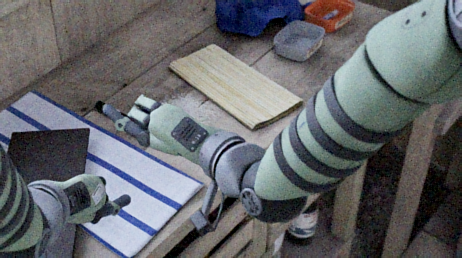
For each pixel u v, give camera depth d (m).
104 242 0.986
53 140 1.143
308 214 1.675
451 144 2.040
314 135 0.639
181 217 1.010
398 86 0.540
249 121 1.147
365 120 0.591
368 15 1.378
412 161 1.599
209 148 0.817
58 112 1.239
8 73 1.283
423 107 0.567
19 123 1.226
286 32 1.331
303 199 0.748
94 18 1.396
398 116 0.574
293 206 0.742
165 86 1.269
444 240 1.820
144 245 0.974
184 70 1.283
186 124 0.855
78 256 0.974
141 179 1.078
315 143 0.643
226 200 1.386
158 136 0.873
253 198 0.752
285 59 1.292
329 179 0.672
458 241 1.810
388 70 0.542
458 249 1.746
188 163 1.099
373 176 2.139
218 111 1.191
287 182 0.697
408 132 2.135
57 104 1.259
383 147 2.102
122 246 0.974
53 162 1.102
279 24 1.390
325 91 0.625
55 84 1.314
